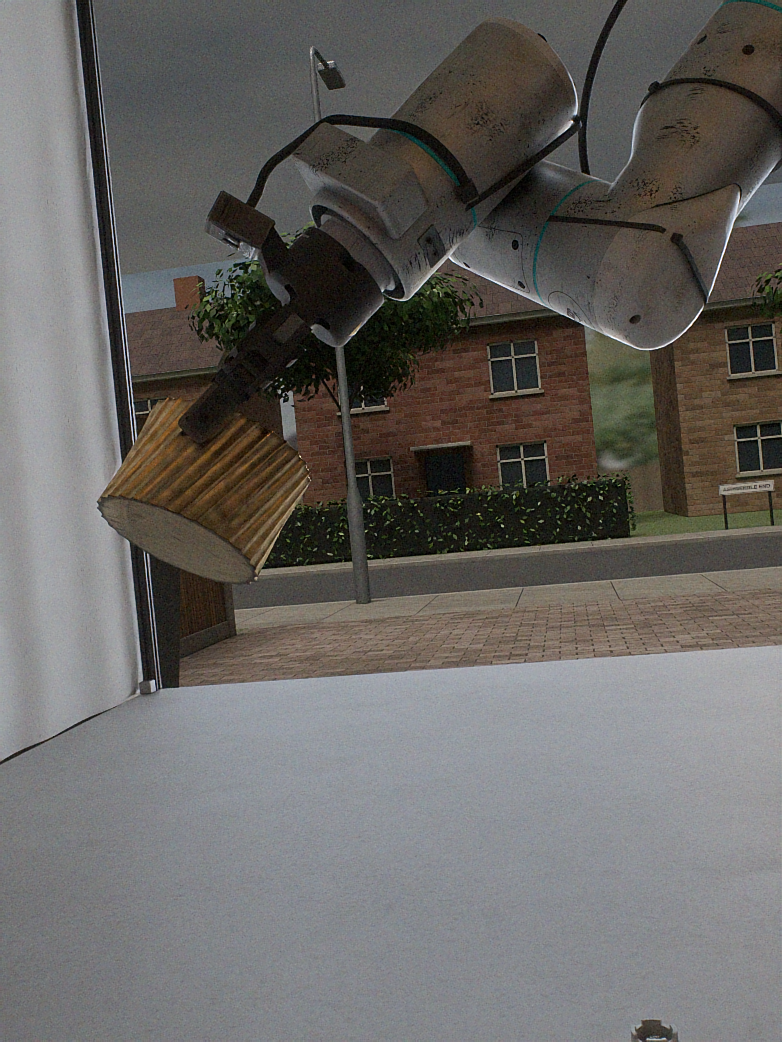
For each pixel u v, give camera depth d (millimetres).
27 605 1212
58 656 1276
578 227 713
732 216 716
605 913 575
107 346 1516
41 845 803
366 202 664
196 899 656
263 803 862
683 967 503
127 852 765
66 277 1387
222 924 611
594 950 531
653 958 515
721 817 717
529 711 1125
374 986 514
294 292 701
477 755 954
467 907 602
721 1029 444
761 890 586
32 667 1211
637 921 561
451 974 519
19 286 1261
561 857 669
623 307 693
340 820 794
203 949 578
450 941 558
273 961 554
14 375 1227
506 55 699
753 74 698
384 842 732
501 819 759
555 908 589
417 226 693
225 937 592
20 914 659
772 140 713
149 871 718
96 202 1499
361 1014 487
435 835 737
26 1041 491
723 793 771
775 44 698
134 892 679
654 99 727
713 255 716
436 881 648
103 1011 515
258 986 526
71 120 1458
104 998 529
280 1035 474
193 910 638
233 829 797
